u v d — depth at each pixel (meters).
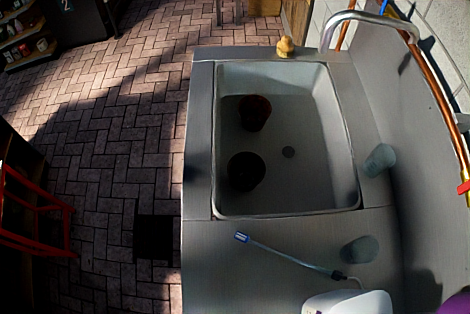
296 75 0.986
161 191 1.578
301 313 0.542
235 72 0.965
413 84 0.569
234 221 0.659
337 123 0.843
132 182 1.601
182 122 1.810
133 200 1.543
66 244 1.248
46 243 1.351
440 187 0.469
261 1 2.244
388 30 0.646
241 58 0.923
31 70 2.167
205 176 0.715
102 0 1.920
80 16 1.884
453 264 0.372
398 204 0.660
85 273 1.292
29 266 1.151
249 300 0.562
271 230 0.648
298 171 0.928
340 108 0.830
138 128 1.787
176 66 2.065
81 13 1.857
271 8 2.320
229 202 0.875
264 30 2.294
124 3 2.450
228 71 0.958
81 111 1.865
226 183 0.906
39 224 1.409
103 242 1.403
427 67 0.434
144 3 2.594
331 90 0.879
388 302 0.369
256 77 0.994
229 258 0.613
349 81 0.886
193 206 0.675
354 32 0.922
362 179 0.712
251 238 0.638
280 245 0.629
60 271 1.271
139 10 2.521
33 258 1.245
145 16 2.450
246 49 0.947
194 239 0.634
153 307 1.238
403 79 0.614
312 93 1.077
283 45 0.889
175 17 2.411
